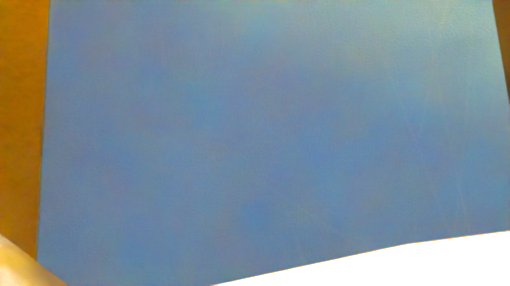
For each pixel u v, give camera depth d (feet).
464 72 1.366
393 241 1.289
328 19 1.383
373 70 1.362
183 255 1.273
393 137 1.333
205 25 1.373
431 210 1.304
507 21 0.182
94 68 1.347
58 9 1.372
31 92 1.481
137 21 1.371
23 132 1.448
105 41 1.360
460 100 1.353
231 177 1.307
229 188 1.302
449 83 1.360
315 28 1.378
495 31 1.387
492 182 1.319
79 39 1.359
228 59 1.359
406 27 1.384
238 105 1.339
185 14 1.377
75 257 1.267
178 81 1.346
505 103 1.354
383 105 1.347
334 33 1.377
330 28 1.379
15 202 1.395
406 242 1.289
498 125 1.344
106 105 1.331
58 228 1.277
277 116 1.336
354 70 1.361
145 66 1.351
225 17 1.378
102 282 1.258
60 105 1.329
